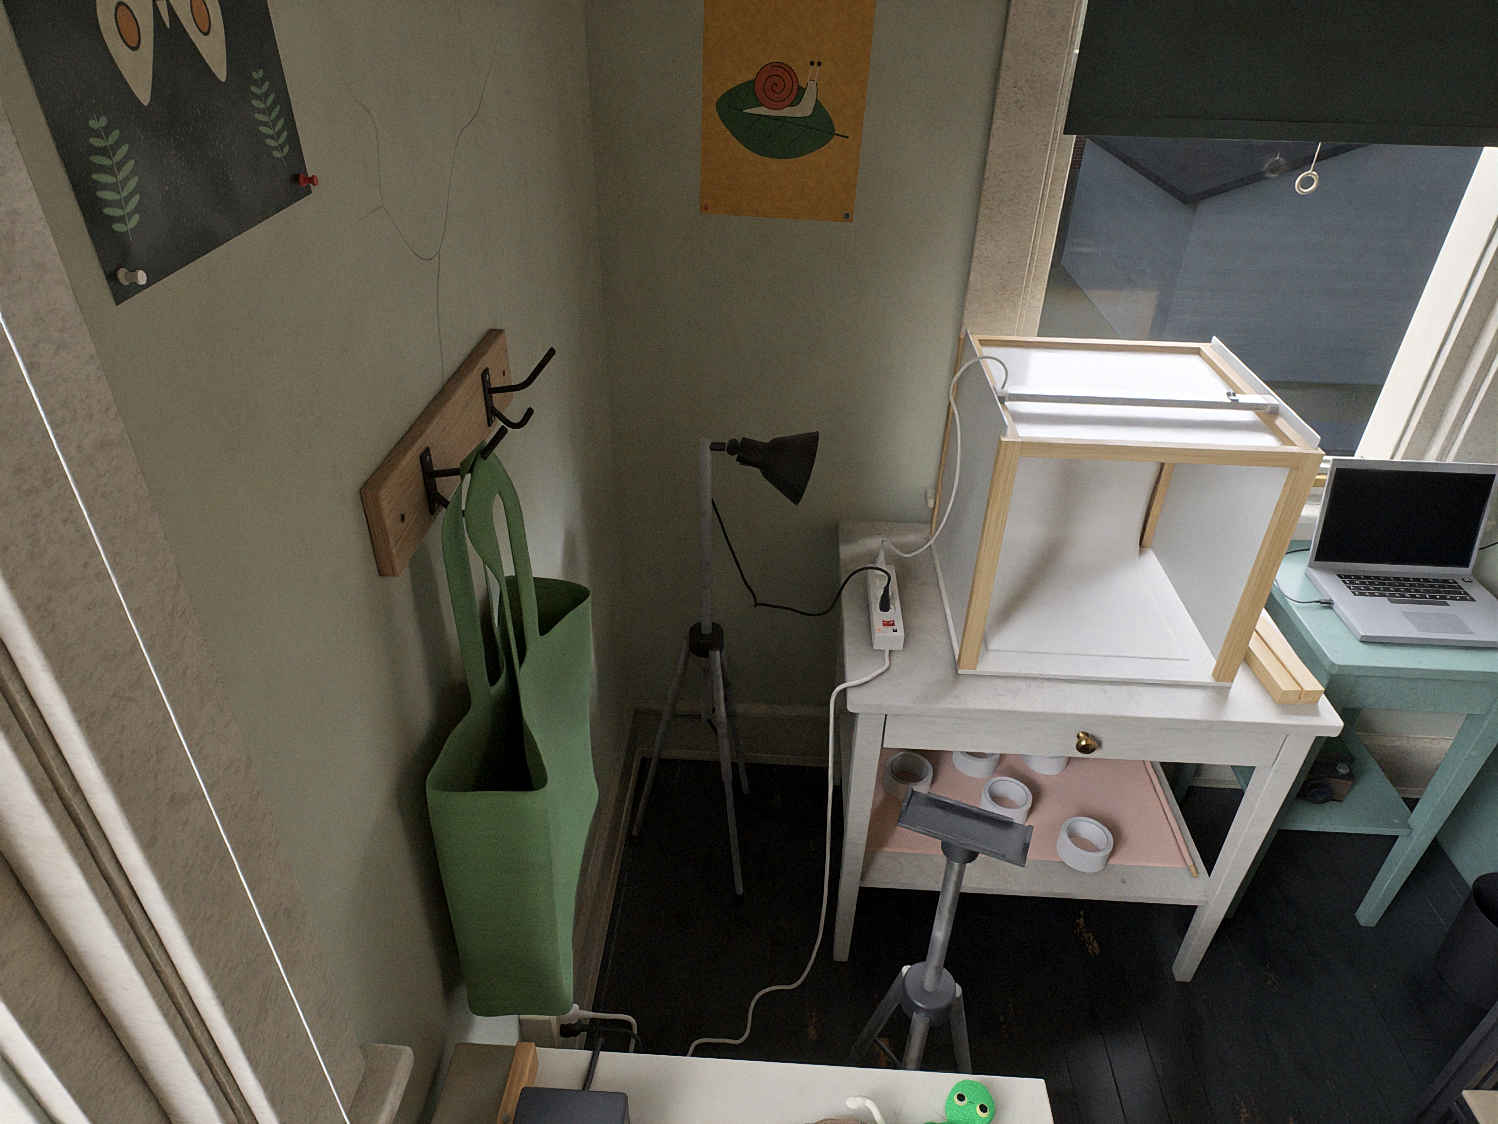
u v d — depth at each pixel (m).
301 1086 0.703
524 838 0.927
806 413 1.915
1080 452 1.355
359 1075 0.806
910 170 1.651
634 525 2.085
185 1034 0.593
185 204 0.549
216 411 0.590
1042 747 1.590
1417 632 1.689
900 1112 1.001
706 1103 1.004
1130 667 1.600
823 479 1.997
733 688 2.333
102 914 0.515
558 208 1.431
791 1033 1.829
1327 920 2.067
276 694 0.676
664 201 1.701
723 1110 0.999
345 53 0.736
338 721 0.776
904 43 1.544
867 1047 1.429
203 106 0.562
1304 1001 1.906
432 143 0.922
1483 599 1.781
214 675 0.570
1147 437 1.396
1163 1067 1.788
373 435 0.818
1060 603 1.753
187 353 0.558
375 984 0.875
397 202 0.846
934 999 1.215
